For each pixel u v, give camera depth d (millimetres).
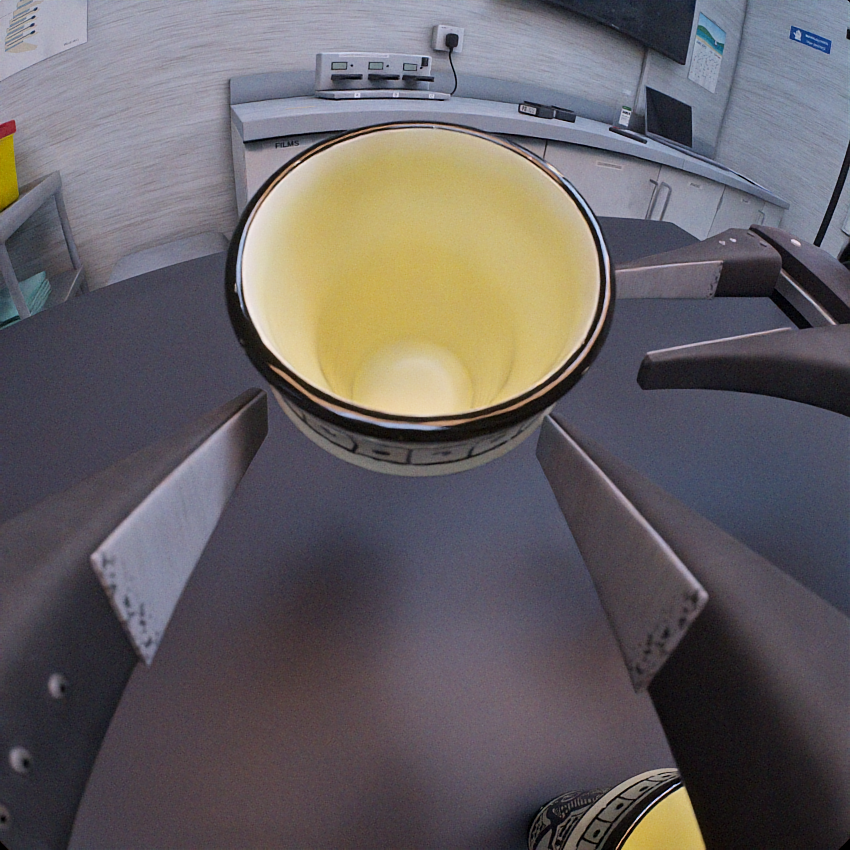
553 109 861
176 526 53
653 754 176
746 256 137
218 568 247
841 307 110
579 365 72
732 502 317
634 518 56
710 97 1318
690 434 372
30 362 364
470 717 200
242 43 703
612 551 61
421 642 231
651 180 938
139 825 116
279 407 350
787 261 138
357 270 126
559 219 89
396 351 185
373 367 183
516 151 85
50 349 382
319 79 752
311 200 93
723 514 307
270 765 167
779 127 1171
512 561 273
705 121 1430
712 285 145
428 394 183
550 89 1133
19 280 798
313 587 248
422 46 897
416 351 186
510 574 266
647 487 63
